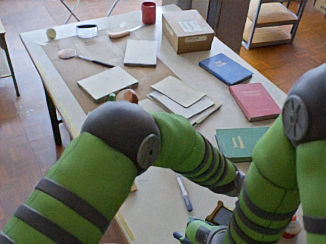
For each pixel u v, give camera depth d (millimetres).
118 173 431
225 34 2481
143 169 465
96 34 1920
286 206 477
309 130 342
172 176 1246
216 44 1911
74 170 416
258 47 3419
